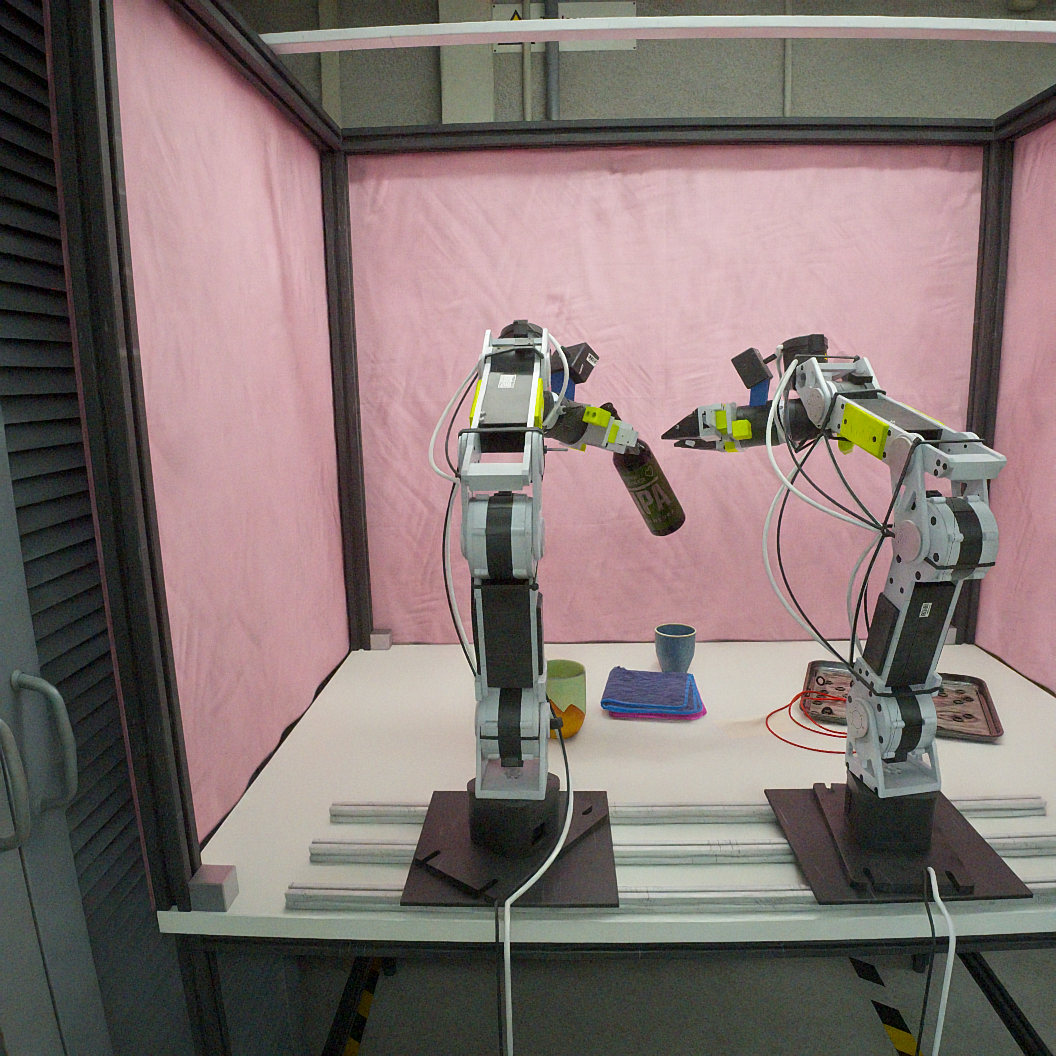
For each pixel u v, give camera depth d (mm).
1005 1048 1528
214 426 1006
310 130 1327
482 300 1530
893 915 790
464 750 1185
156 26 833
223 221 1028
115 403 707
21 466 713
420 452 1597
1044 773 1062
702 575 1624
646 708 1274
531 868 833
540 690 849
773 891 812
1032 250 1367
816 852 862
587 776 1100
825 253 1488
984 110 1802
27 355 721
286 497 1262
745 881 857
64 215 681
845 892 791
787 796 983
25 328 717
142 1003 893
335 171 1447
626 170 1476
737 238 1493
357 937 813
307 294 1388
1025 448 1413
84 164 674
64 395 793
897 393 1537
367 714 1320
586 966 1822
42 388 741
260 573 1154
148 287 836
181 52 896
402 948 827
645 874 875
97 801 821
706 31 1045
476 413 812
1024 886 784
